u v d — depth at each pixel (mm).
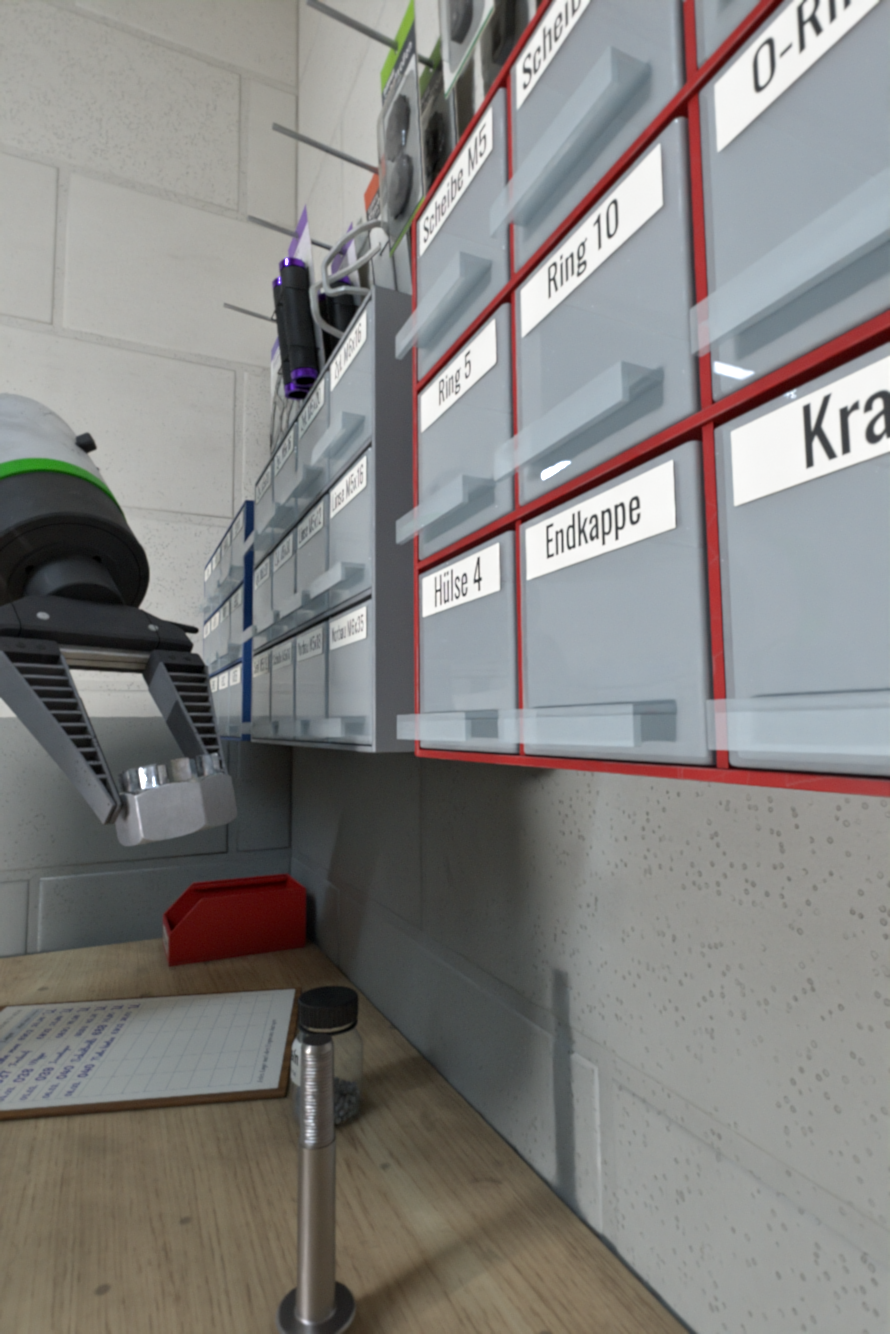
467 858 553
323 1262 319
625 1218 377
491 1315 341
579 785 425
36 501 409
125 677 999
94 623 393
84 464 471
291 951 898
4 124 992
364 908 769
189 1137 492
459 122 606
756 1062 305
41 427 478
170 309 1068
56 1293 357
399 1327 335
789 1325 287
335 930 859
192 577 1049
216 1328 335
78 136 1033
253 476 1101
